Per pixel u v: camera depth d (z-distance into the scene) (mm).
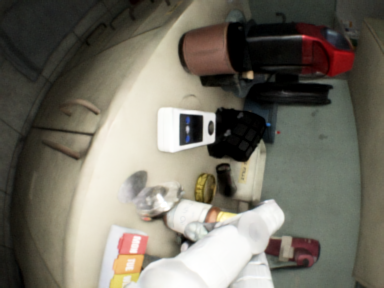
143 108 202
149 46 219
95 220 136
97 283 116
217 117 400
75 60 502
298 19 1030
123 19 495
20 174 299
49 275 113
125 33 371
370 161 494
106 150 156
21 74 378
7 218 267
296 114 771
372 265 311
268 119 568
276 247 463
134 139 192
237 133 381
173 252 264
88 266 114
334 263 459
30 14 294
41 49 452
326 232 522
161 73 227
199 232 96
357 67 608
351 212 523
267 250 468
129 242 150
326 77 805
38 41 418
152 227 220
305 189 617
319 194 593
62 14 495
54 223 152
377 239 340
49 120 318
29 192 220
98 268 125
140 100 196
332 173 611
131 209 185
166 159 252
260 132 395
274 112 587
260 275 53
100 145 153
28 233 168
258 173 607
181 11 258
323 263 472
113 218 159
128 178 183
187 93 294
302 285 455
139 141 200
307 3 898
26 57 378
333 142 663
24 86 412
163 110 221
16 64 329
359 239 456
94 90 263
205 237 56
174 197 166
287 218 589
